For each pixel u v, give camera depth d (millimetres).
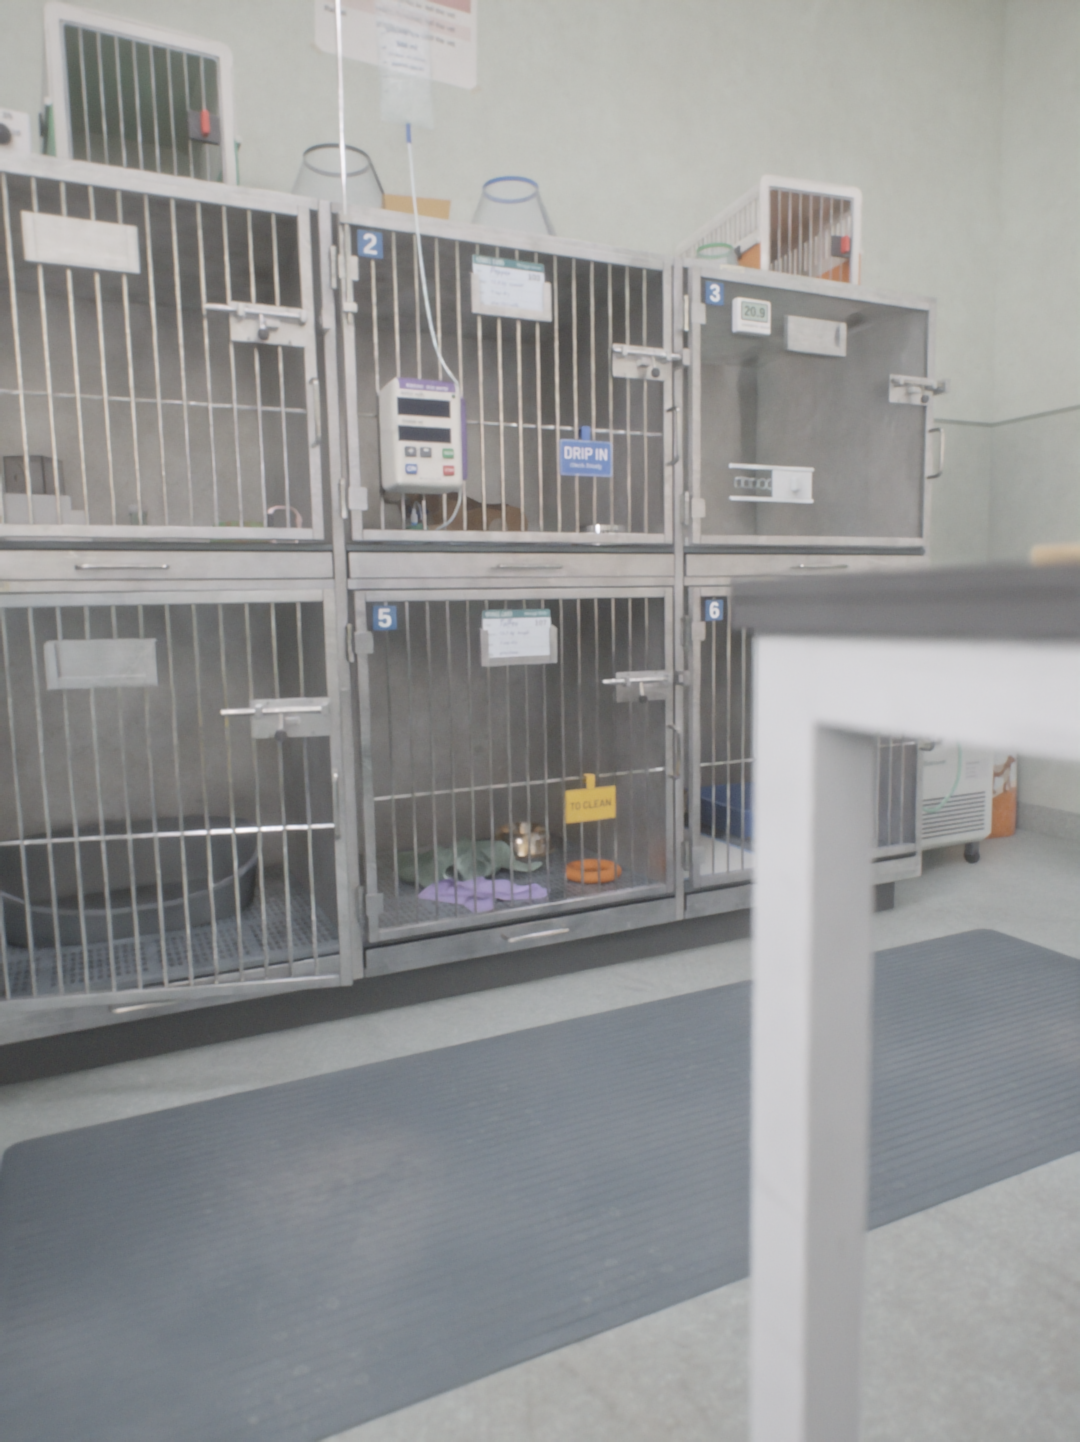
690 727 2153
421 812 2636
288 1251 1242
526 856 2496
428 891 2193
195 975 1764
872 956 2225
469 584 1914
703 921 2315
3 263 1949
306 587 1779
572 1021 1913
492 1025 1909
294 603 2154
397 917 1899
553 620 2673
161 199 1663
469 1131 1519
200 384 2292
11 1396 1020
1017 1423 965
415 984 2015
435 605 2594
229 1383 1029
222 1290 1173
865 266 3123
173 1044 1818
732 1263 1202
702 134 2823
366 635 1807
